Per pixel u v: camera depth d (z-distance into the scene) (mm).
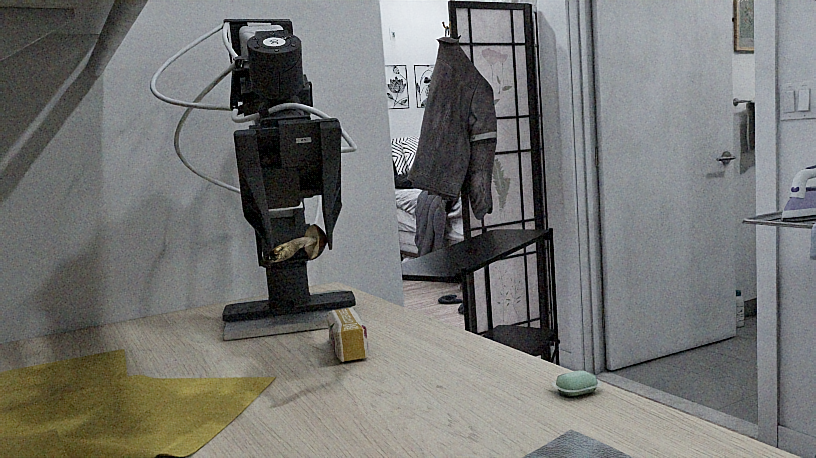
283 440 590
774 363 2243
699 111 3221
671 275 3234
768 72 2129
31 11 836
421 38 6554
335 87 1242
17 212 1006
